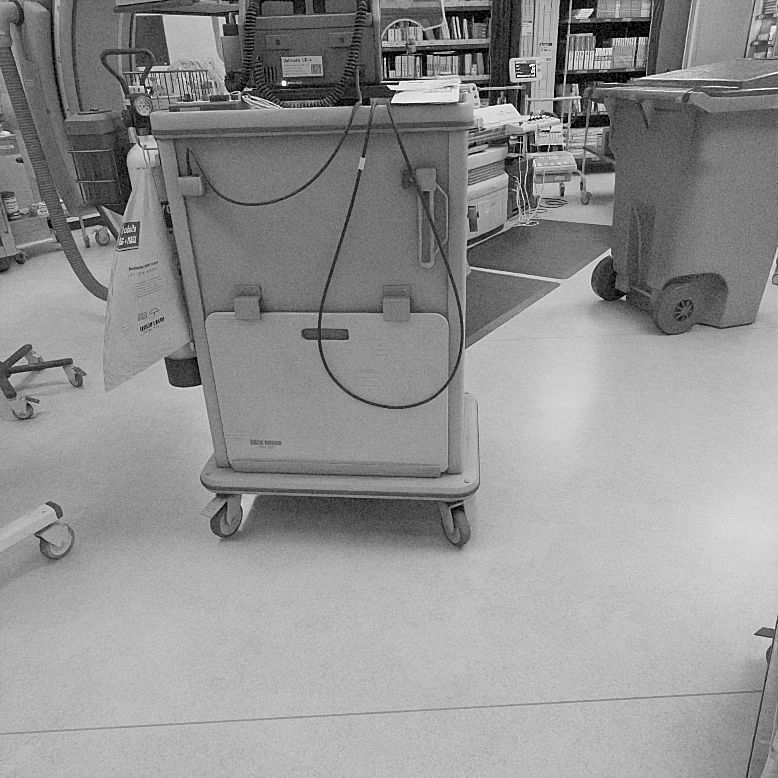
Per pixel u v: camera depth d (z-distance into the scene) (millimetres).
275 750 1307
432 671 1463
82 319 3651
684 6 7902
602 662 1468
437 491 1752
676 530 1865
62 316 3709
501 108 5178
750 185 2846
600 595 1651
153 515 2013
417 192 1456
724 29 7772
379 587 1703
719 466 2144
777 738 834
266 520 1972
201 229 1564
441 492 1752
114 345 1672
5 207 4703
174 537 1915
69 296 4040
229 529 1898
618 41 6904
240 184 1507
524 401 2597
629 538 1841
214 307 1652
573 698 1389
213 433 1816
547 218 5528
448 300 1574
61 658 1532
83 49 3182
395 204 1491
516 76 5454
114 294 1610
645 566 1738
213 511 1815
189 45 6798
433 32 6791
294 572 1765
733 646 1495
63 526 1825
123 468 2259
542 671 1453
